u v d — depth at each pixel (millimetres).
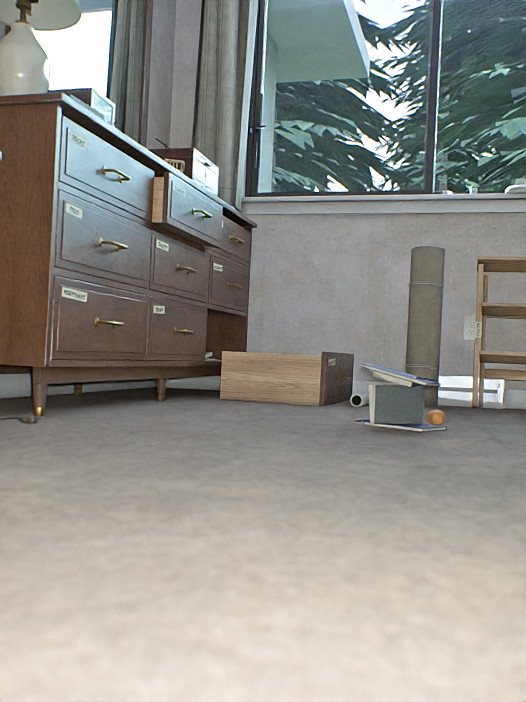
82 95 2188
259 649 448
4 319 1795
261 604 529
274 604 531
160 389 2570
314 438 1623
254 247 3439
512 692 406
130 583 563
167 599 530
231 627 482
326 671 421
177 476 1050
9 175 1796
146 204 2256
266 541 708
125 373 2241
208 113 3315
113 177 2041
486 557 688
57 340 1802
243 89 3317
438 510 896
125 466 1118
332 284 3334
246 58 3331
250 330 3439
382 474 1157
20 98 1774
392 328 3256
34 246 1774
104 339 2033
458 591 581
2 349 1796
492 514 887
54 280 1782
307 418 2139
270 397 2777
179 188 2378
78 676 400
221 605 523
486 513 891
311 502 908
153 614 499
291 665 427
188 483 999
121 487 948
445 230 3198
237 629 479
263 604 529
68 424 1673
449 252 3192
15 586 543
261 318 3425
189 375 2766
